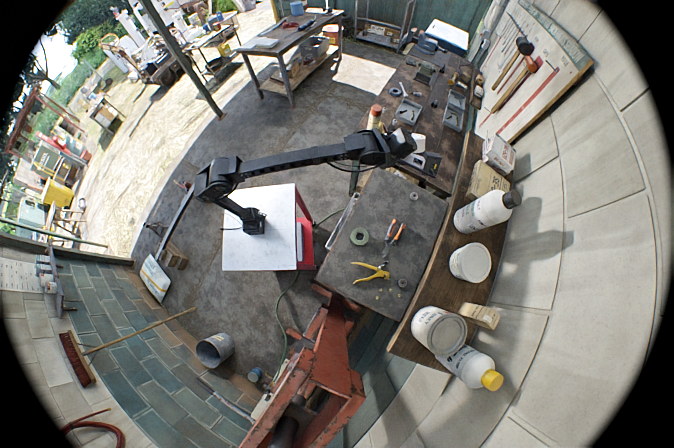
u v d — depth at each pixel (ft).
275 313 5.543
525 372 0.578
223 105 7.931
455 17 5.937
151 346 3.533
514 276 1.106
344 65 8.316
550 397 0.331
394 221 2.887
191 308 5.358
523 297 0.921
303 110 7.483
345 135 7.051
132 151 7.808
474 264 1.163
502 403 0.572
